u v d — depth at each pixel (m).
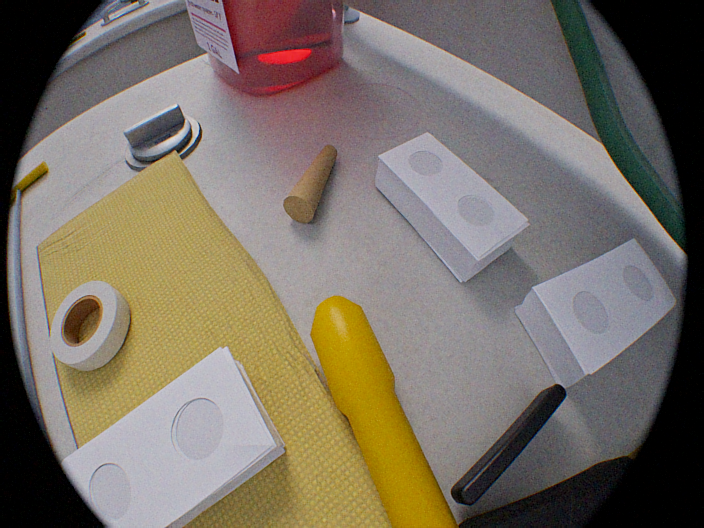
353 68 0.343
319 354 0.152
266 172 0.251
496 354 0.172
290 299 0.191
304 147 0.268
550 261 0.205
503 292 0.193
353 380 0.135
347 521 0.129
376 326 0.181
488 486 0.118
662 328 0.175
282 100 0.308
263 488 0.136
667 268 0.201
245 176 0.249
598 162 0.263
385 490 0.118
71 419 0.148
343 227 0.221
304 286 0.196
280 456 0.143
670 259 0.205
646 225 0.223
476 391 0.161
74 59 0.675
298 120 0.289
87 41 0.682
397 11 0.322
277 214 0.227
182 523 0.118
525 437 0.127
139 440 0.121
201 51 0.944
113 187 0.246
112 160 0.266
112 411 0.152
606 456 0.139
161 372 0.164
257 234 0.218
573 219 0.225
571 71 0.218
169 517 0.106
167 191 0.236
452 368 0.168
